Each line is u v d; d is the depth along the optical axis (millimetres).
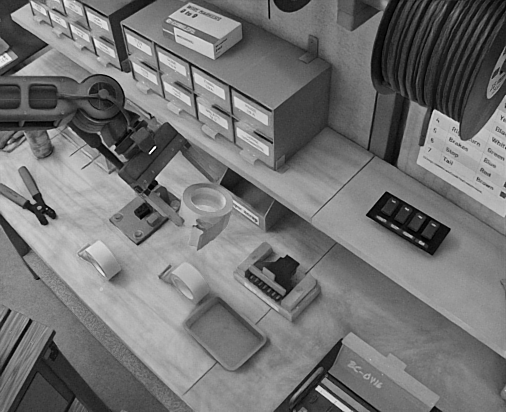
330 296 1256
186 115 1311
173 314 1240
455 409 1083
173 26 1167
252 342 1192
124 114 868
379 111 1128
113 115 867
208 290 1227
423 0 637
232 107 1165
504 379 1114
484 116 744
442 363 1147
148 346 1194
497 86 713
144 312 1244
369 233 1100
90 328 2012
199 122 1296
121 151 892
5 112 785
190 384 1141
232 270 1304
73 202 1437
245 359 1146
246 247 1340
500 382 1111
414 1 645
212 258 1325
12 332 1302
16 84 797
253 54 1162
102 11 1290
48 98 829
